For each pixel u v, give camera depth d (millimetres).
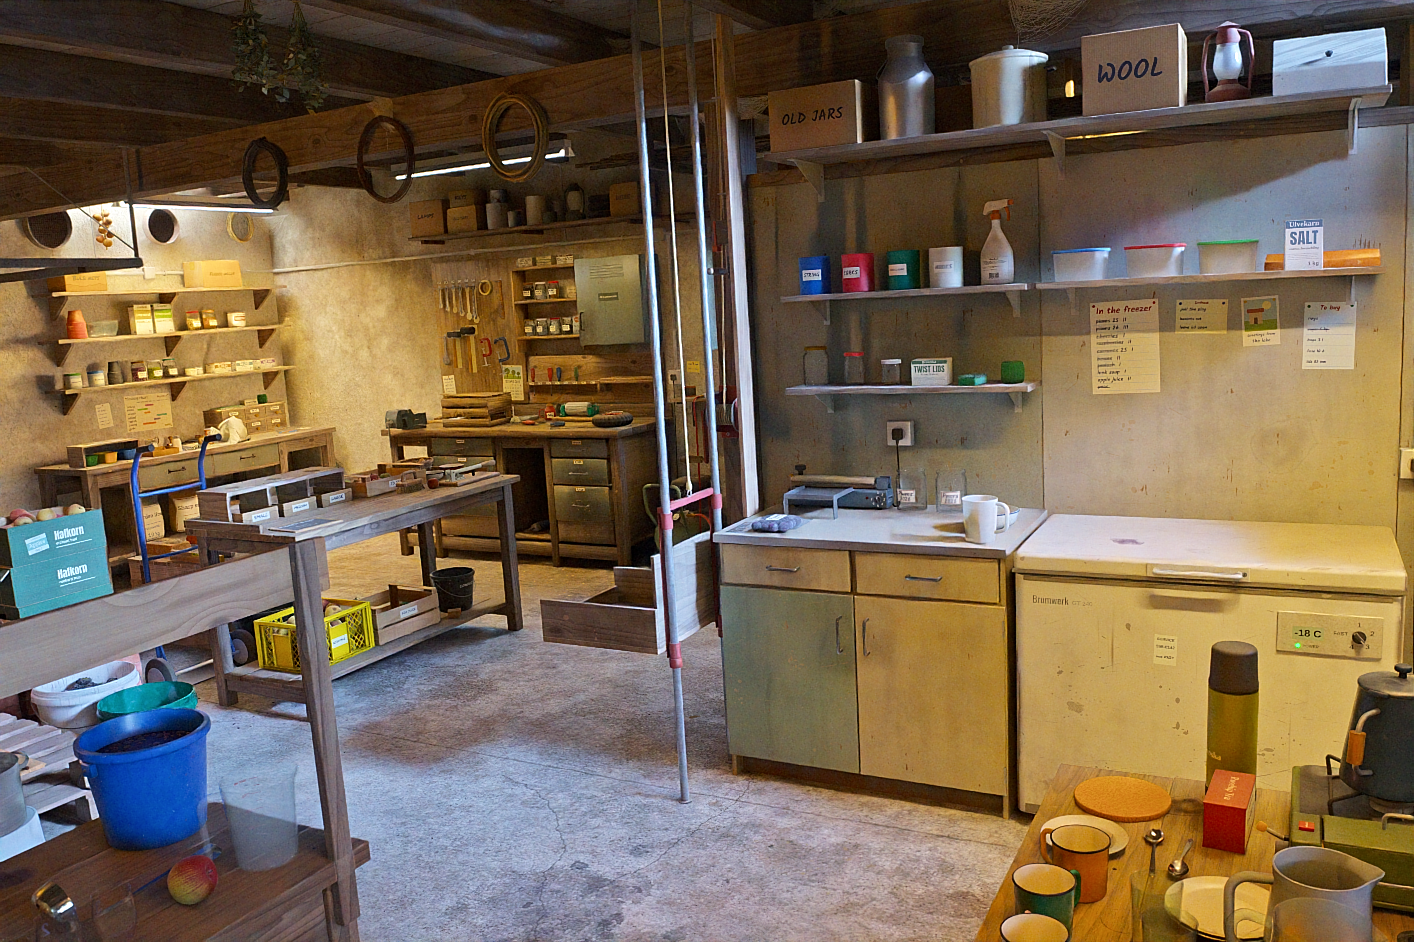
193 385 8094
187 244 8017
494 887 3182
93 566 4535
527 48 4055
